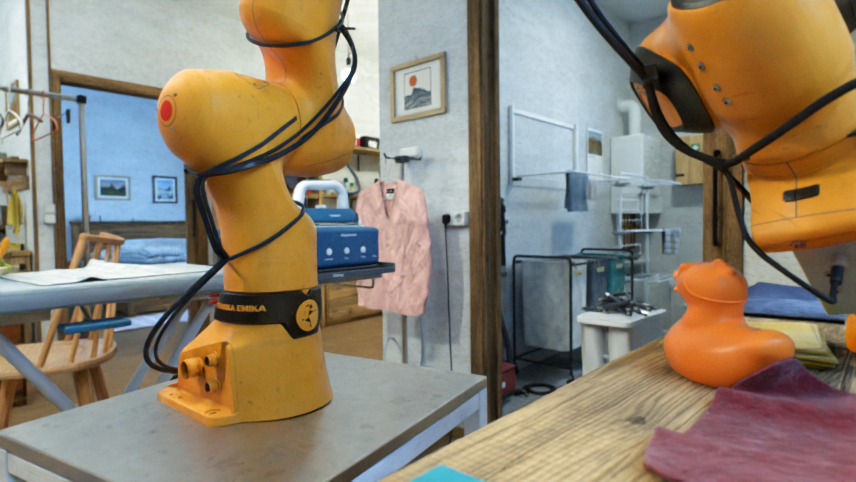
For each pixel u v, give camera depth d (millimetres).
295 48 581
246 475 447
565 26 3947
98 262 1238
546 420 316
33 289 886
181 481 438
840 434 283
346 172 5649
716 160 392
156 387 695
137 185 7771
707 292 383
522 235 3523
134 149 7735
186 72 527
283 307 584
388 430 541
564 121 3953
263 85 575
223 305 593
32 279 1008
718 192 1689
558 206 3898
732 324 379
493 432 299
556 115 3858
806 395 346
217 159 538
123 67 4005
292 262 594
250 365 574
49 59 3643
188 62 4373
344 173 5629
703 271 390
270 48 594
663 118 405
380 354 3952
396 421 565
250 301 577
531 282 3315
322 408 608
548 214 3786
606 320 1938
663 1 4402
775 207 360
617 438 289
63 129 7071
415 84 2506
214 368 597
